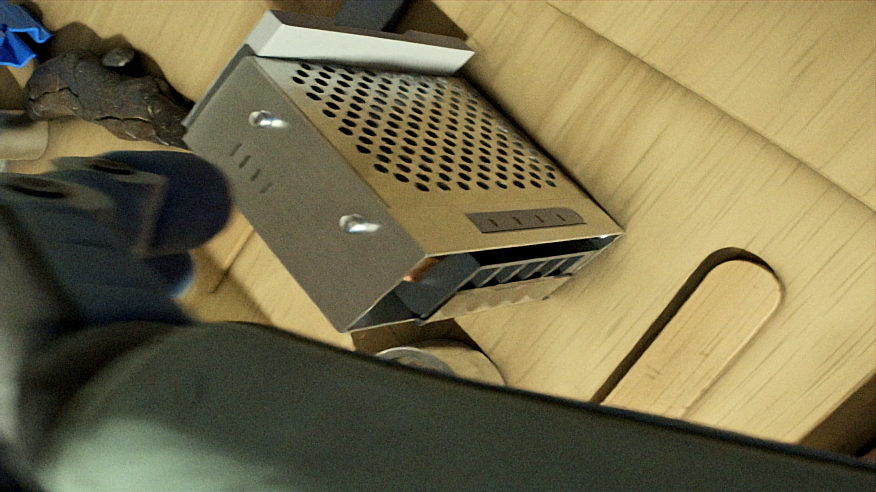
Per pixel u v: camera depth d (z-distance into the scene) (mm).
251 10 390
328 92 260
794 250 261
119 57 436
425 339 348
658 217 286
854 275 250
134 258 55
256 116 246
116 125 419
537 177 310
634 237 292
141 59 442
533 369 320
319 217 240
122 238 74
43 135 501
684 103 277
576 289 307
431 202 241
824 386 258
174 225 87
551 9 301
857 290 250
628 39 273
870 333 249
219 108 260
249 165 255
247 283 408
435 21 331
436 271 255
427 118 282
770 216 264
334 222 237
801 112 243
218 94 260
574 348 309
